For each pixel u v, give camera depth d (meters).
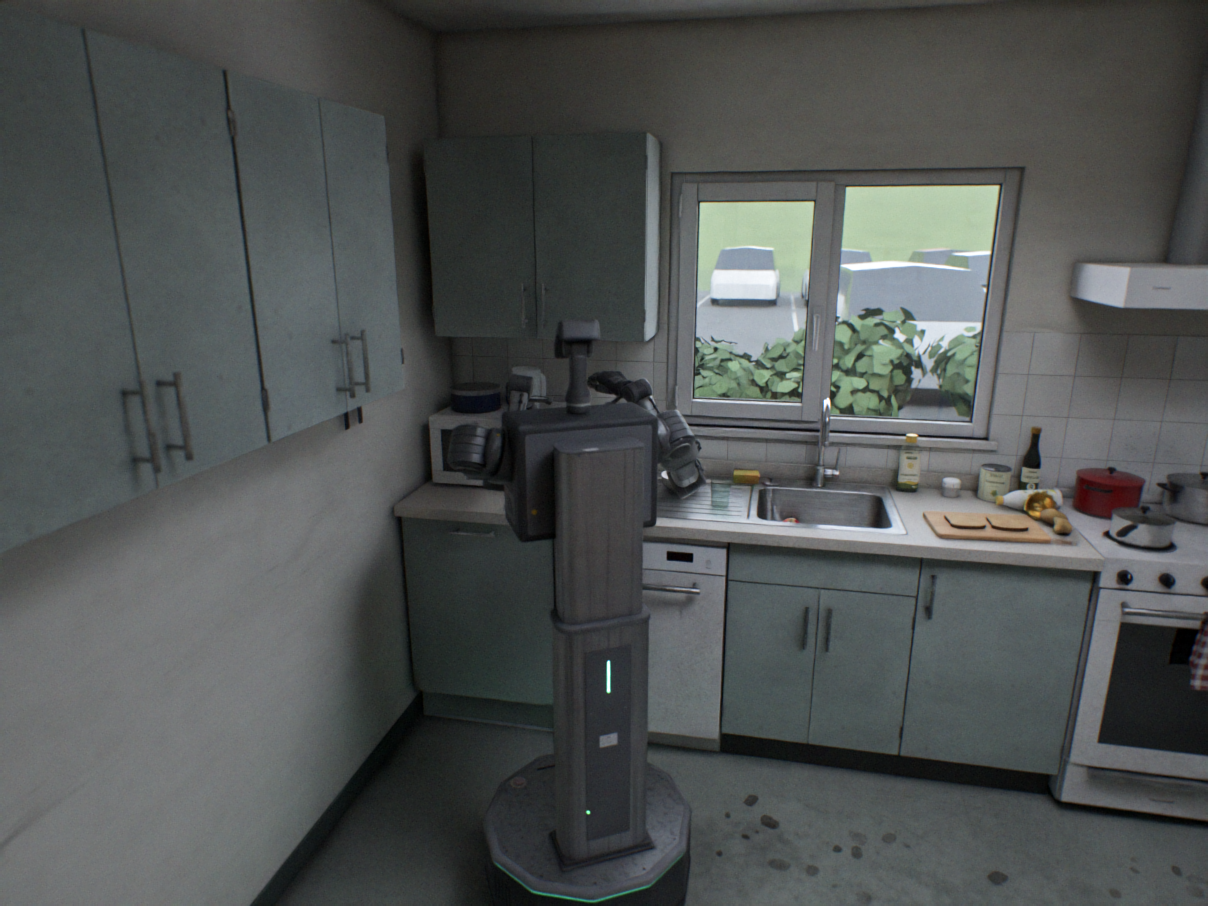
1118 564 2.327
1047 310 2.736
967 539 2.460
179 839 1.847
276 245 1.582
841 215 2.825
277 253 1.587
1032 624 2.451
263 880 2.177
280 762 2.224
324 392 1.781
